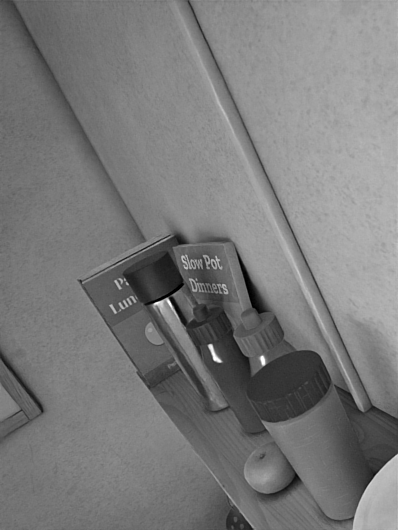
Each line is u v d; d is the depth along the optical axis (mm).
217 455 728
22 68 1166
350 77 363
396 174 385
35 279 1257
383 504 423
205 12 469
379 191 414
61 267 1290
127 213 1367
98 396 1393
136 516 1506
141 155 939
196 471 1603
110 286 939
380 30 316
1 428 1239
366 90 358
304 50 387
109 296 941
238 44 456
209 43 497
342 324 628
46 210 1249
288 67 416
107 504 1448
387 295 500
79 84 1030
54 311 1295
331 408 493
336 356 659
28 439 1299
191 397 915
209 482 1635
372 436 647
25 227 1226
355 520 417
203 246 824
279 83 440
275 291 759
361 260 502
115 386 1417
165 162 840
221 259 798
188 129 673
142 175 1019
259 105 488
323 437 489
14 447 1281
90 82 949
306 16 362
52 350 1306
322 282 605
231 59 481
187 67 568
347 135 405
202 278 867
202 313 677
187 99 619
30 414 1276
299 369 492
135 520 1505
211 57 503
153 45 610
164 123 736
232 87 511
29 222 1230
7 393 1245
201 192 776
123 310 960
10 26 1135
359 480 531
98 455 1415
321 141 439
